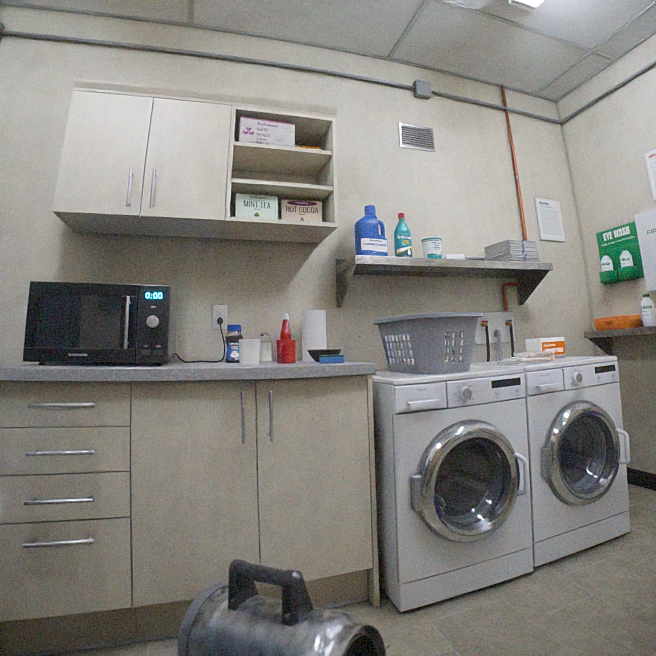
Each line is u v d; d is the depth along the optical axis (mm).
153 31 2131
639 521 1815
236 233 1939
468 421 1534
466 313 1657
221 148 1792
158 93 1741
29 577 1041
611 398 1813
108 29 2049
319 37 2376
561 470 1591
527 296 2461
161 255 1916
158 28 2145
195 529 1224
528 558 1486
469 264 2104
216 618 878
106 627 1122
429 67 2677
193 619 893
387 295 2249
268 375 1374
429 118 2604
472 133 2697
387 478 1458
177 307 1891
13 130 1793
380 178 2389
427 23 2274
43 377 1146
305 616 814
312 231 1952
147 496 1202
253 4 2087
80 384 1210
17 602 1016
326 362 1604
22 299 1670
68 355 1293
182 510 1225
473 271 2406
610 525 1670
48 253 1746
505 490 1485
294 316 2064
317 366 1434
